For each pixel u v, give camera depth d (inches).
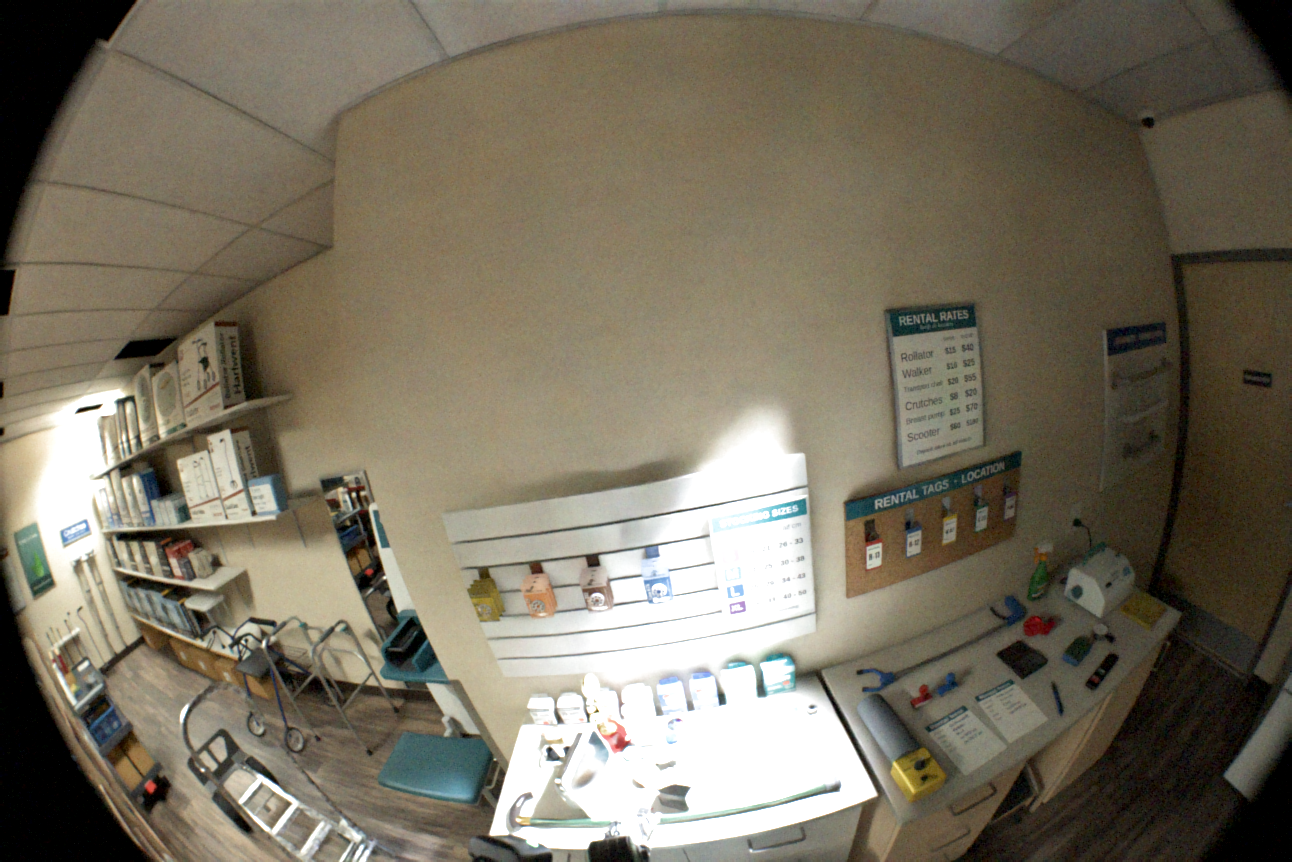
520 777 32.45
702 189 36.00
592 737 33.22
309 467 73.01
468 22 26.51
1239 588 24.00
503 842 10.09
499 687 42.22
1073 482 43.96
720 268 37.19
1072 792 27.87
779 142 35.65
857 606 43.33
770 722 37.73
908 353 38.94
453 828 45.97
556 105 33.70
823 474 40.61
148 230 22.89
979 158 36.72
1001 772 21.51
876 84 34.93
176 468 68.77
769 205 36.57
